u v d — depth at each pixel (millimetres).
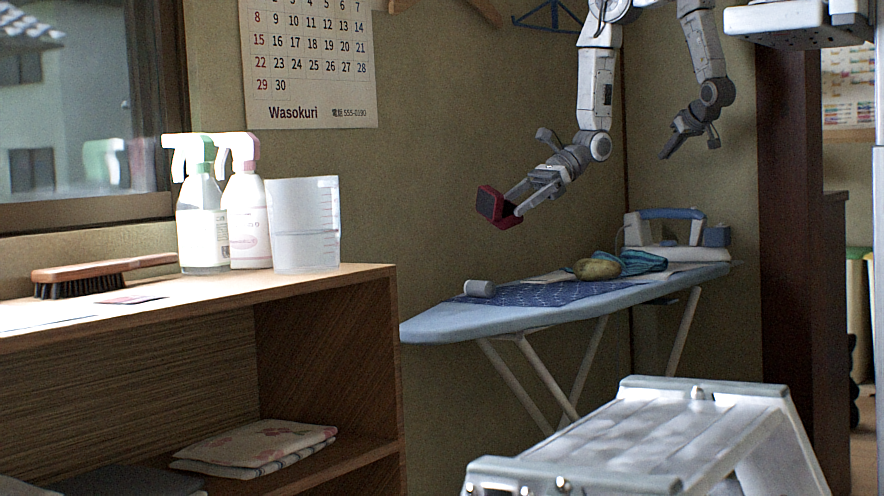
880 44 2000
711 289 2925
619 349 3014
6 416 1465
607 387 2954
